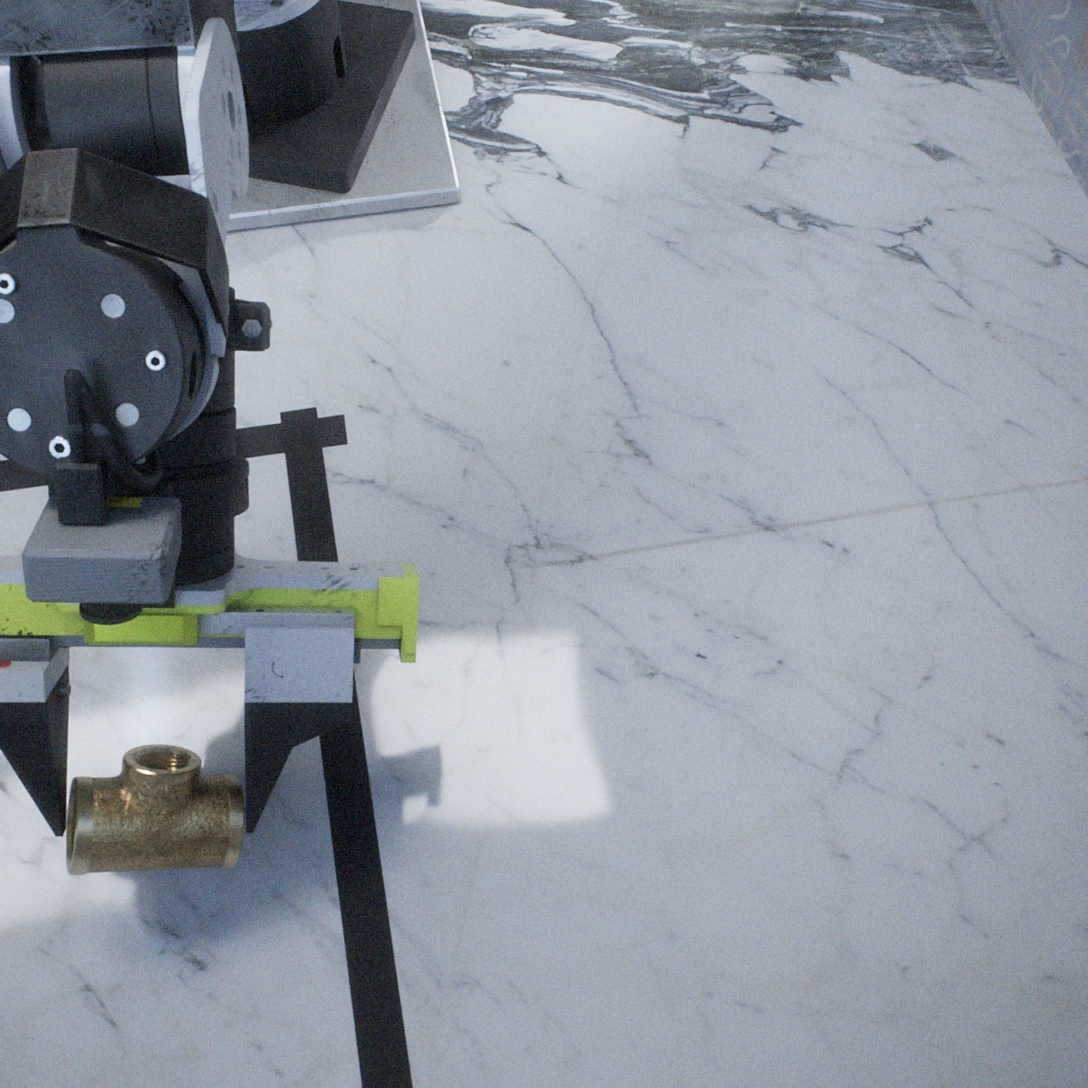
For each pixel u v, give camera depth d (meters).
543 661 0.518
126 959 0.455
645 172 0.670
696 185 0.665
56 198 0.297
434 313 0.618
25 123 0.352
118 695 0.509
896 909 0.465
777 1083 0.434
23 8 0.333
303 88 0.639
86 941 0.458
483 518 0.555
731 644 0.523
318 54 0.631
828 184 0.666
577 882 0.470
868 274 0.632
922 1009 0.447
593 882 0.470
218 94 0.349
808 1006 0.447
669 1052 0.439
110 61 0.341
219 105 0.349
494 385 0.594
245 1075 0.434
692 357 0.604
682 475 0.567
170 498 0.331
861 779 0.492
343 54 0.662
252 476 0.566
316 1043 0.440
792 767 0.494
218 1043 0.440
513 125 0.689
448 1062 0.437
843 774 0.493
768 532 0.552
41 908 0.464
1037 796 0.489
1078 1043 0.441
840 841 0.479
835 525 0.554
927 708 0.508
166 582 0.307
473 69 0.714
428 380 0.596
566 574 0.540
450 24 0.735
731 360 0.603
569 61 0.718
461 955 0.456
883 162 0.675
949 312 0.619
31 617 0.396
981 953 0.457
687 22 0.737
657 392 0.592
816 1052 0.439
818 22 0.737
